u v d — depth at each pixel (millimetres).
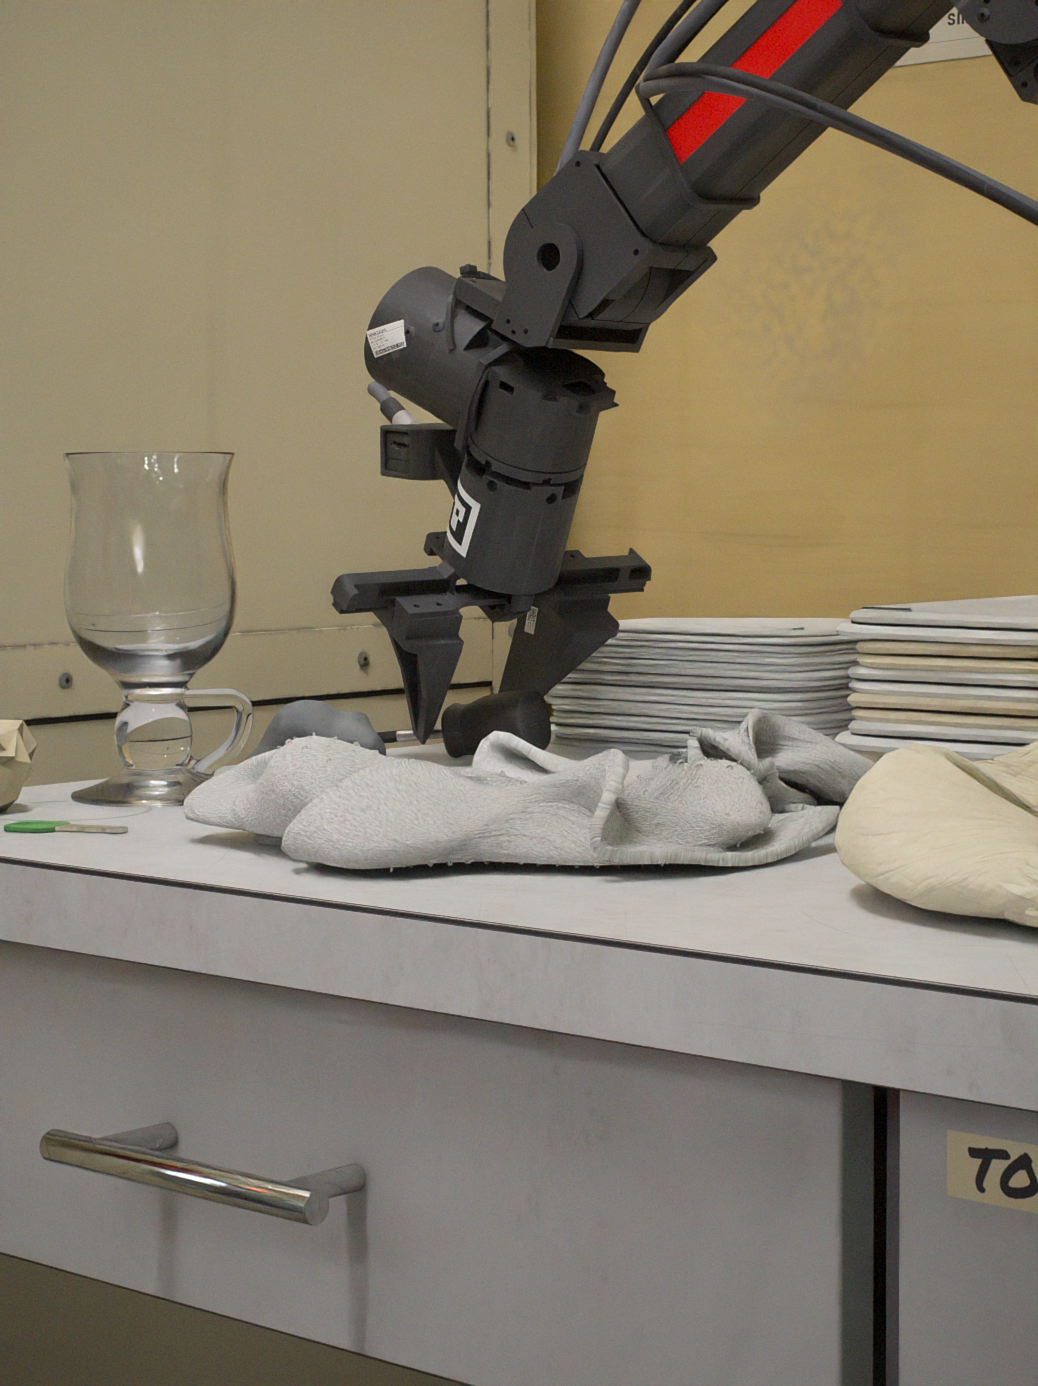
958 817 906
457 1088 944
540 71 1739
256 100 1498
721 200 1273
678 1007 855
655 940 866
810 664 1404
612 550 1724
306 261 1530
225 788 1119
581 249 1287
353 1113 978
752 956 836
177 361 1466
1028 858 863
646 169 1272
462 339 1335
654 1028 862
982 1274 811
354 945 945
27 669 1402
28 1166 1099
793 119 1244
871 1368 859
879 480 1592
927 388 1567
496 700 1406
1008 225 1527
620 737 1465
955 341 1553
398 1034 961
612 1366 906
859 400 1598
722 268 1656
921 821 909
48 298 1403
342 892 970
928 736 1306
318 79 1530
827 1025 819
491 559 1357
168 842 1105
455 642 1361
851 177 1592
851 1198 847
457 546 1366
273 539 1521
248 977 981
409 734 1433
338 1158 984
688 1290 884
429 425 1436
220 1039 1021
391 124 1572
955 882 871
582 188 1288
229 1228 1024
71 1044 1077
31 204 1392
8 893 1066
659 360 1691
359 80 1552
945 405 1560
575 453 1336
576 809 1022
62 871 1044
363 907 942
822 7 1218
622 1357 903
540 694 1414
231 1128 1020
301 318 1529
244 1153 1016
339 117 1543
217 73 1477
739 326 1650
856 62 1228
